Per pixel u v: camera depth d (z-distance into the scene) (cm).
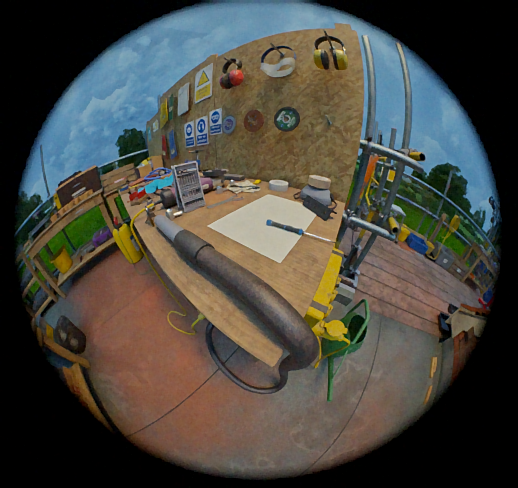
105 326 57.1
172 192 42.0
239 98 50.2
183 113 74.9
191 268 23.4
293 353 12.1
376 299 92.3
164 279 108.6
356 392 37.1
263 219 37.6
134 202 48.4
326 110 35.9
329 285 35.5
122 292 88.6
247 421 31.3
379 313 81.0
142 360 50.0
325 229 34.8
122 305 78.6
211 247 22.3
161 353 58.8
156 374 45.7
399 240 165.7
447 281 79.4
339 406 32.5
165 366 52.4
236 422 30.2
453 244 555.1
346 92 26.7
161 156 121.6
